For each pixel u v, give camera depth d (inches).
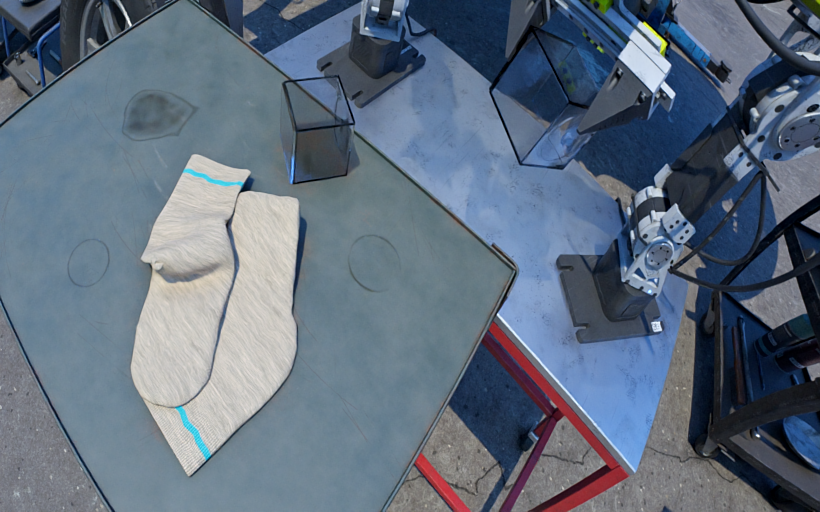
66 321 17.95
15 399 45.68
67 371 16.86
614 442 21.47
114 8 53.47
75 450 15.20
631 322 25.21
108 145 23.23
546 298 25.97
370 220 22.65
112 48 27.47
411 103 33.43
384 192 23.68
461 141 32.00
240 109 25.62
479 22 98.25
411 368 18.91
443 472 48.53
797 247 43.62
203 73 26.92
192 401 16.77
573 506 25.93
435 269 21.60
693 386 56.23
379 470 16.61
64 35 54.09
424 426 17.67
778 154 15.17
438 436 50.68
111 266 19.62
